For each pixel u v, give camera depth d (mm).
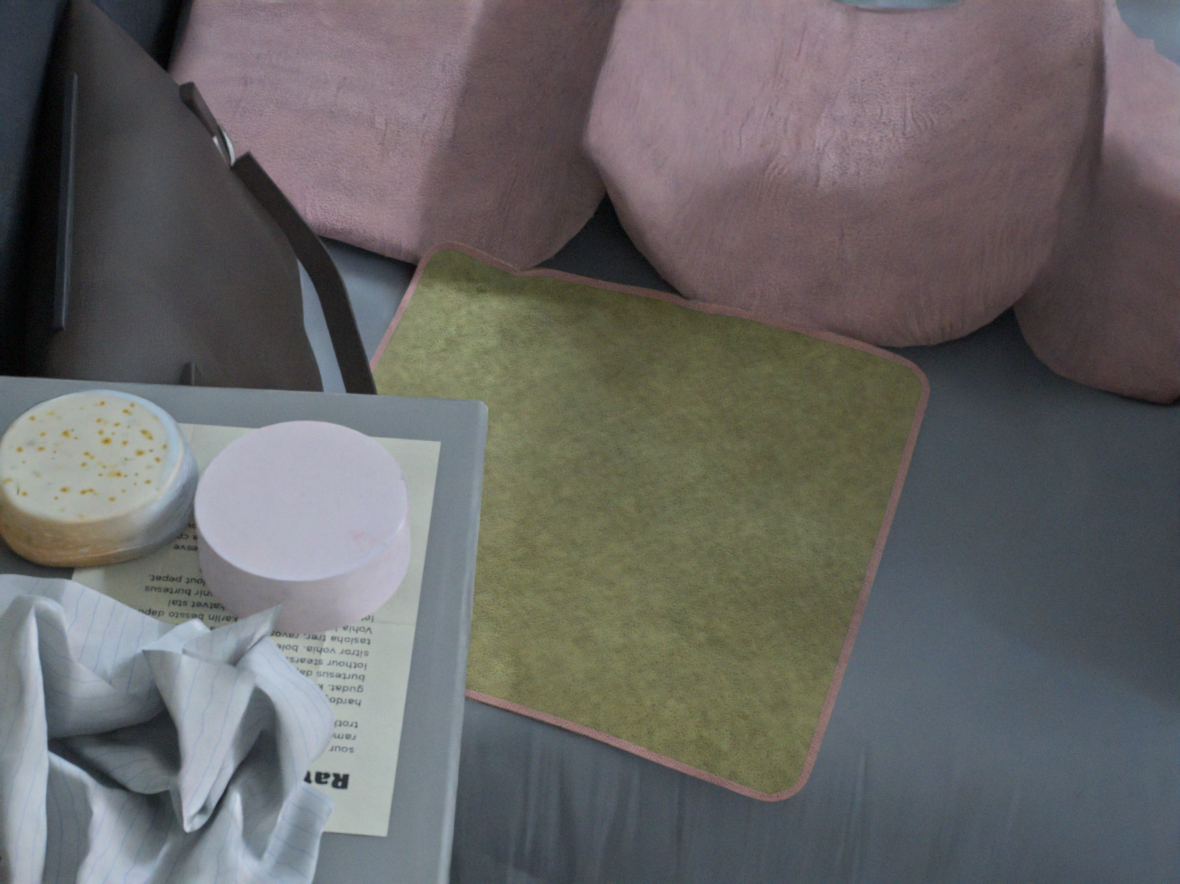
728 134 1427
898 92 1483
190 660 808
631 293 1395
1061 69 1380
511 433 1339
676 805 1238
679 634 1249
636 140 1335
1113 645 1243
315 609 872
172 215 1200
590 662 1240
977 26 1475
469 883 1297
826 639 1245
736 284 1381
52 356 1122
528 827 1257
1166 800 1209
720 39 1442
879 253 1377
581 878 1284
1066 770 1208
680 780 1229
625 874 1277
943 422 1341
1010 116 1392
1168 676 1230
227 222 1241
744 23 1468
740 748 1216
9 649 808
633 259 1427
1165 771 1205
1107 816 1217
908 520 1297
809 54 1515
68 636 861
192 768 796
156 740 844
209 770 800
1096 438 1332
